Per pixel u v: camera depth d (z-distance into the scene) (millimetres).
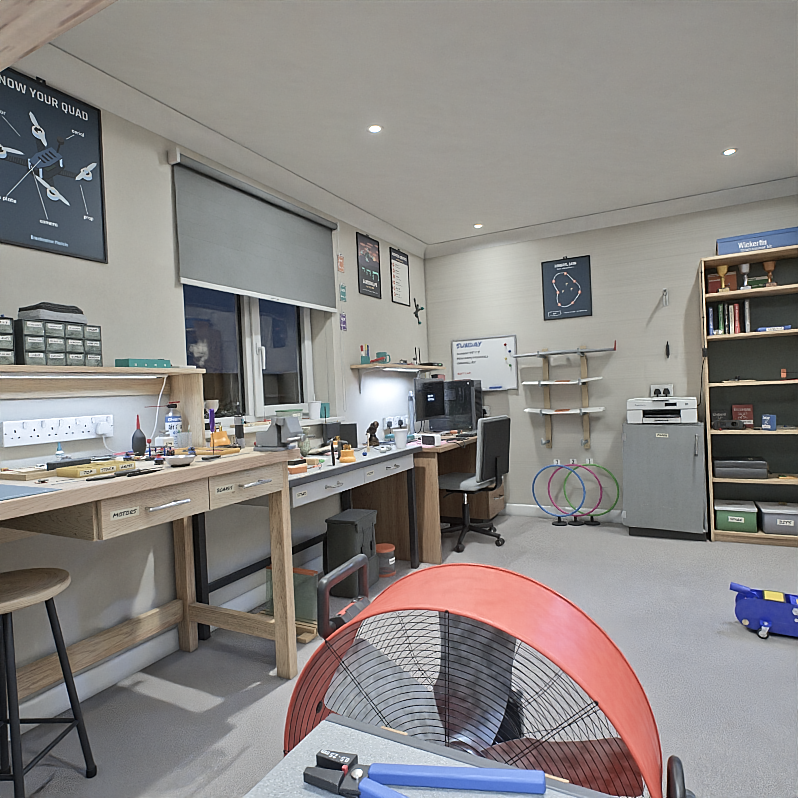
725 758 1533
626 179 3414
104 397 2114
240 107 2362
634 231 4031
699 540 3584
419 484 3387
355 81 2205
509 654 950
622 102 2468
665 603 2610
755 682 1905
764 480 3426
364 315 3898
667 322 3946
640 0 1810
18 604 1345
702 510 3527
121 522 1445
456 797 420
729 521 3535
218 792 1490
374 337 4015
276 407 3240
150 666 2220
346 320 3683
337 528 2864
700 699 1819
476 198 3633
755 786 1423
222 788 1505
